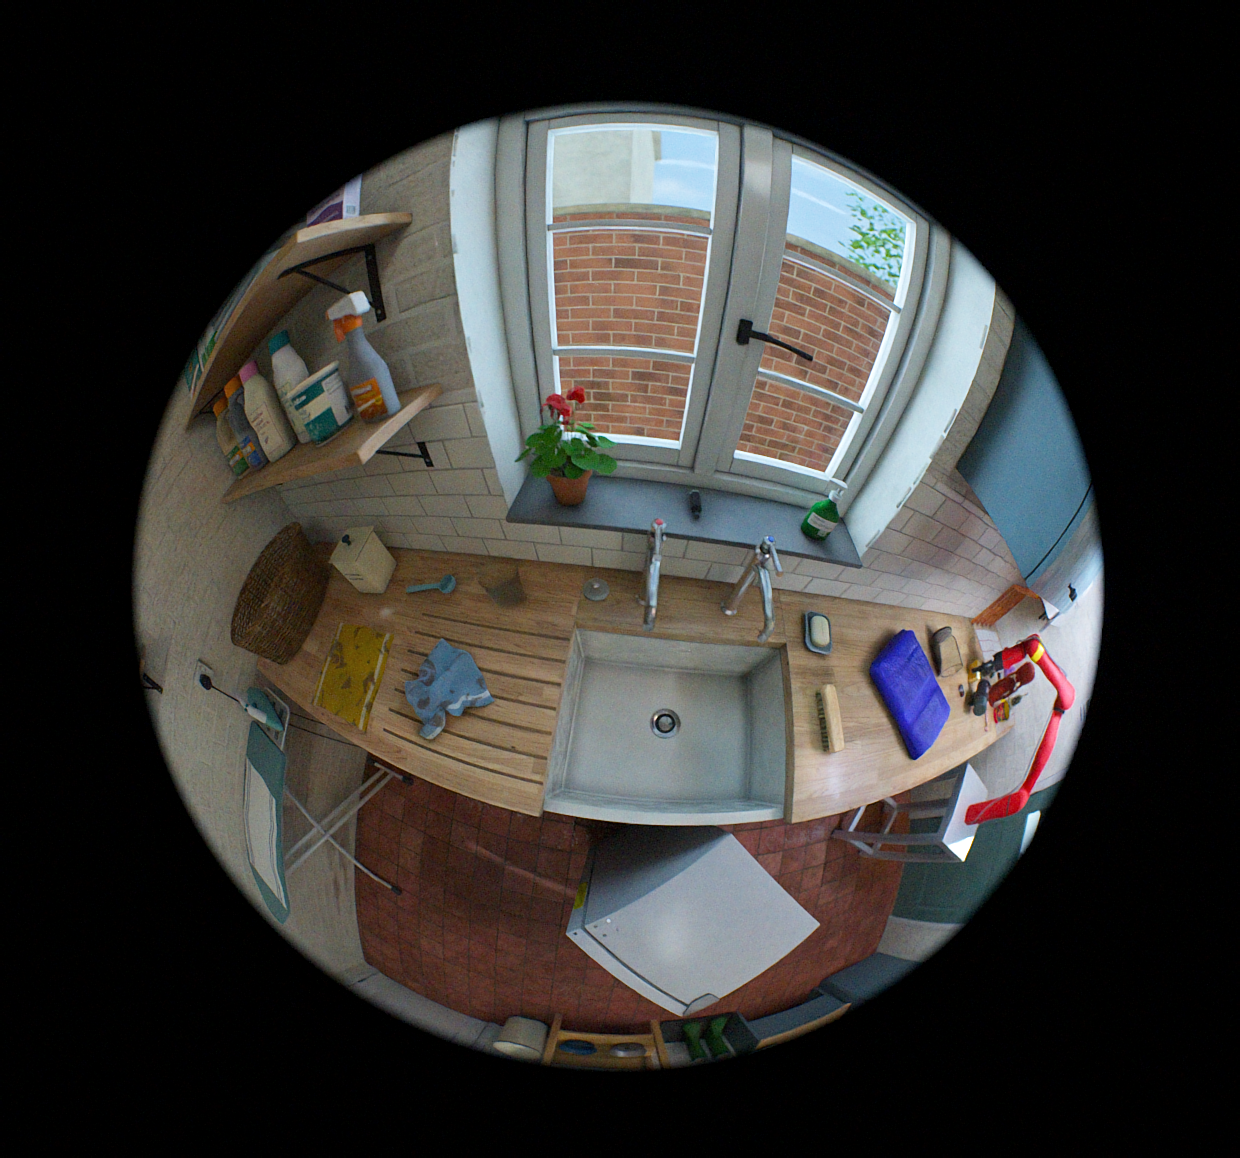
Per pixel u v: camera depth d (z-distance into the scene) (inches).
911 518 18.60
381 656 24.97
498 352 17.36
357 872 27.51
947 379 8.99
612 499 26.98
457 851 38.04
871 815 39.24
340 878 21.90
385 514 27.68
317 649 24.35
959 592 24.52
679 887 16.48
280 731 18.17
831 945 18.42
